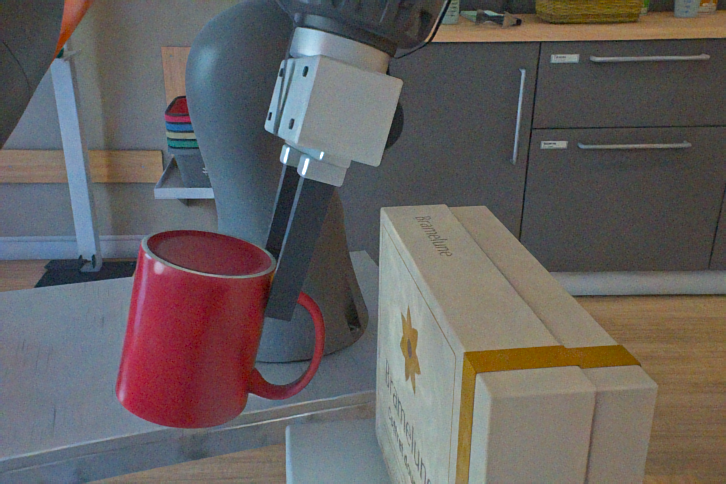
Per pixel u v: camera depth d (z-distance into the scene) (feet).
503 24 7.349
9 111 0.817
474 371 0.893
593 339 0.979
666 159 7.887
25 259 9.382
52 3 0.844
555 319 1.026
